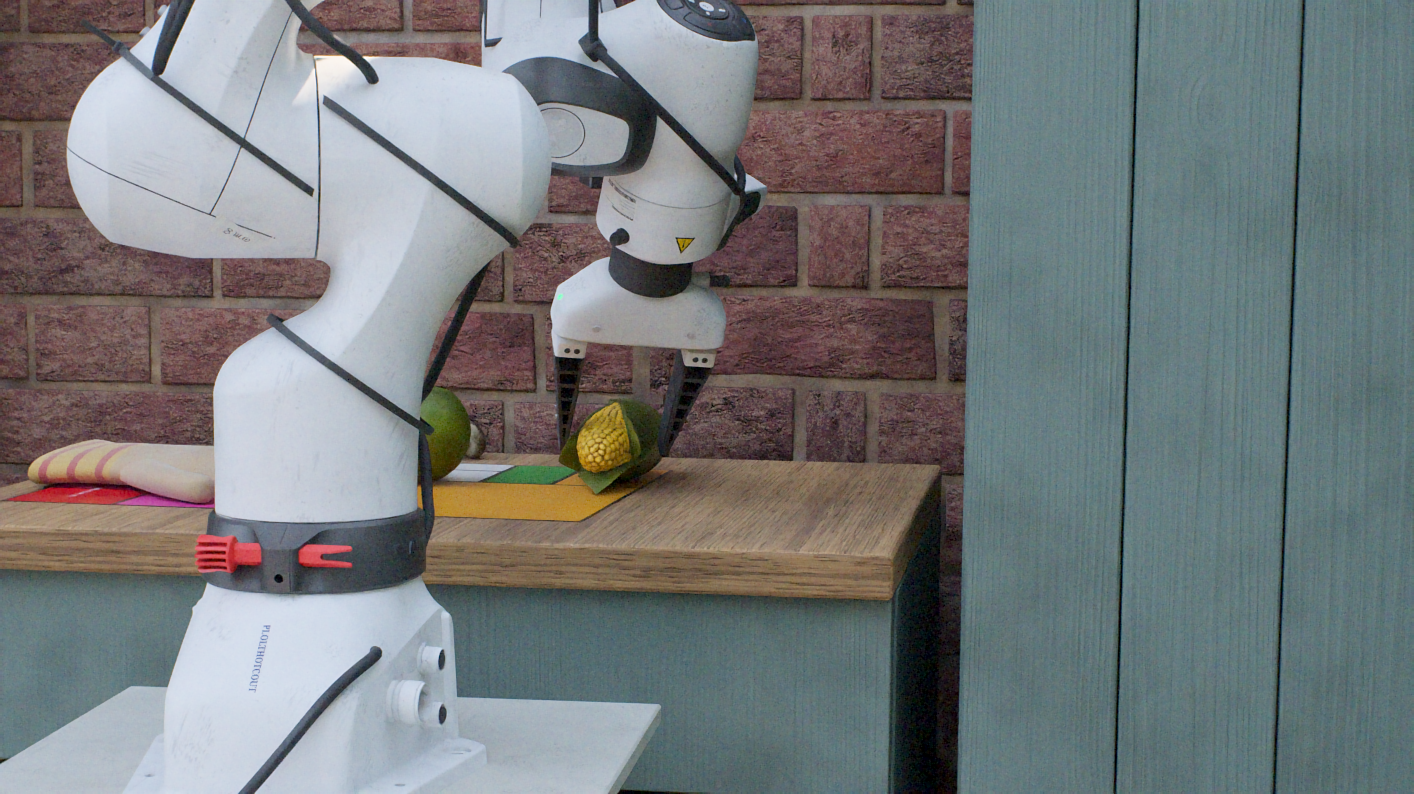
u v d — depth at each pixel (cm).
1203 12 148.0
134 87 127.8
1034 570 153.7
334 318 130.7
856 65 200.4
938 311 202.0
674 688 158.4
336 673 126.5
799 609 156.4
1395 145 147.1
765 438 205.3
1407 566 149.9
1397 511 149.6
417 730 133.8
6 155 213.5
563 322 173.6
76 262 213.6
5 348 215.6
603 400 207.6
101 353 214.2
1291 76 147.6
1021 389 152.5
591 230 205.7
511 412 209.1
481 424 209.3
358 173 129.2
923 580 181.5
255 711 124.9
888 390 203.5
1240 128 148.5
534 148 132.5
